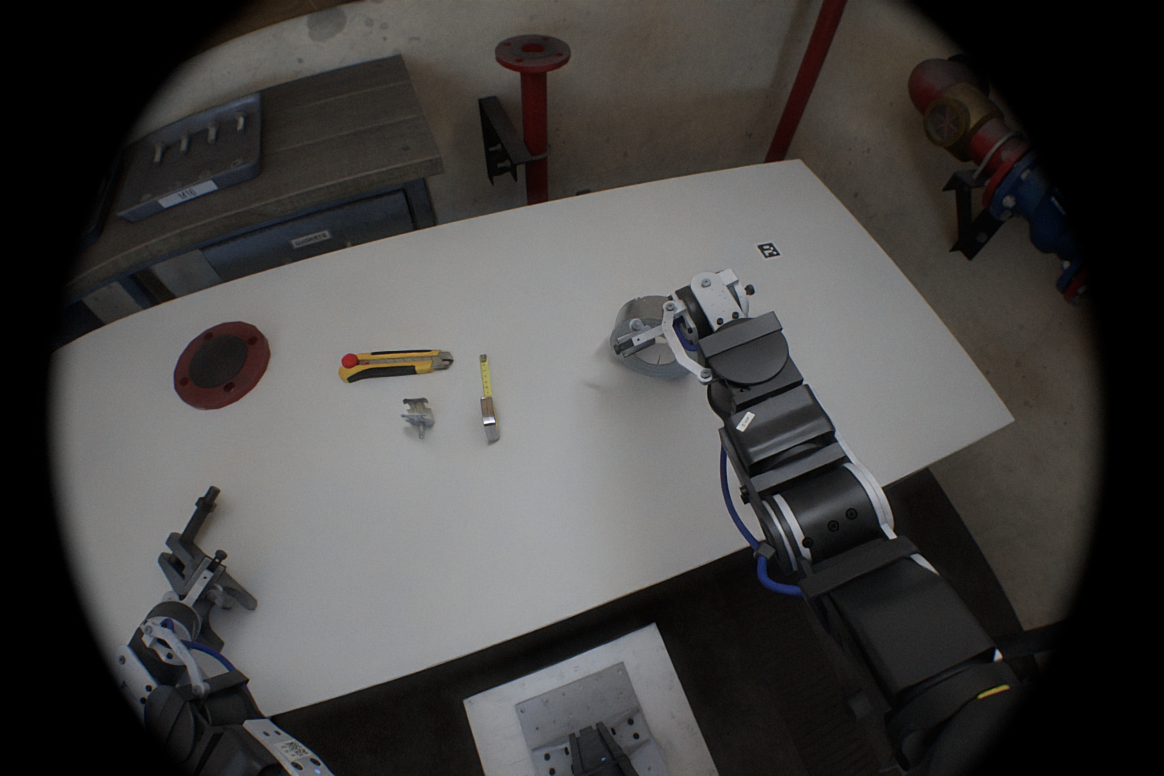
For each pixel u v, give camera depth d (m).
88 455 0.621
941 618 0.213
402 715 1.129
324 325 0.749
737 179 0.972
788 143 1.380
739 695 1.183
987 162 0.801
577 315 0.778
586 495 0.633
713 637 1.251
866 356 0.765
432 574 0.577
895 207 1.327
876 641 0.221
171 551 0.568
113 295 1.185
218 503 0.603
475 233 0.859
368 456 0.647
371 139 0.841
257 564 0.570
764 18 1.257
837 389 0.731
